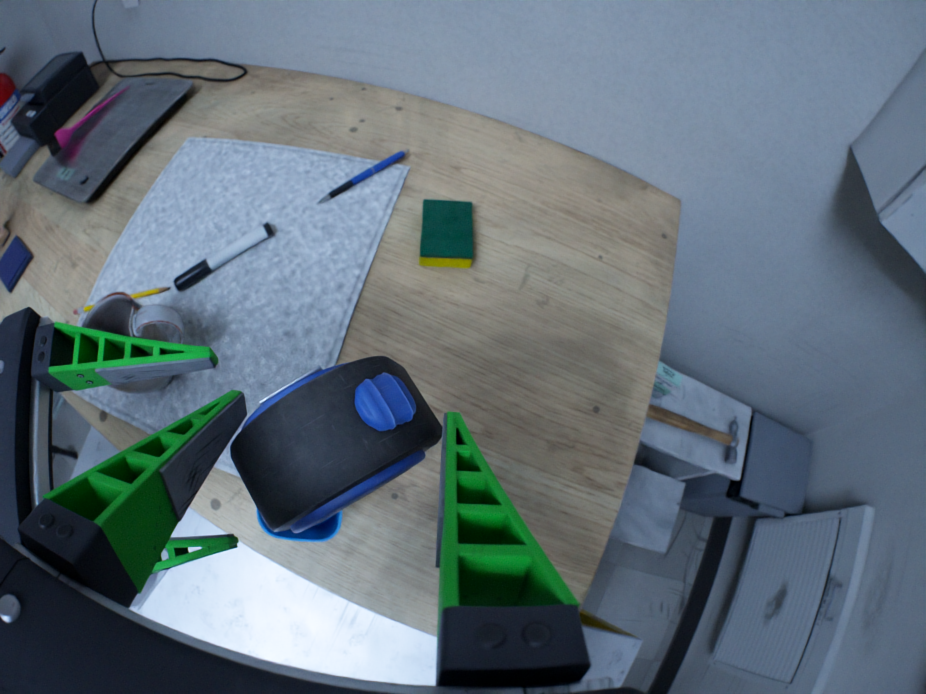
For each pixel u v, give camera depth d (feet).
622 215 1.752
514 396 1.403
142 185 1.628
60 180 1.512
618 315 1.556
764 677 1.847
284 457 0.357
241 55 1.994
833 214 1.384
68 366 0.371
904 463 1.712
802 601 2.017
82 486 0.219
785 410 2.976
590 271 1.618
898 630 1.003
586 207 1.745
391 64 1.827
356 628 1.419
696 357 2.976
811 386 2.522
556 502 1.280
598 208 1.751
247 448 0.369
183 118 1.824
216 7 1.650
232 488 1.198
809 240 1.595
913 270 1.234
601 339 1.511
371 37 1.699
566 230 1.684
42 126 1.627
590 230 1.698
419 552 1.189
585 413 1.400
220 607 1.369
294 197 1.617
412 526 1.218
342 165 1.704
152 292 1.381
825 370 2.288
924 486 1.411
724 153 1.507
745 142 1.398
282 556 1.137
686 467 3.326
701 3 0.982
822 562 2.038
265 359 1.355
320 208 1.604
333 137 1.789
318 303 1.449
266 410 0.369
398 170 1.711
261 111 1.849
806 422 2.958
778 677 1.720
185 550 0.374
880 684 0.838
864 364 1.991
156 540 0.248
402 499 1.248
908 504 1.510
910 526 1.398
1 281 1.351
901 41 0.526
